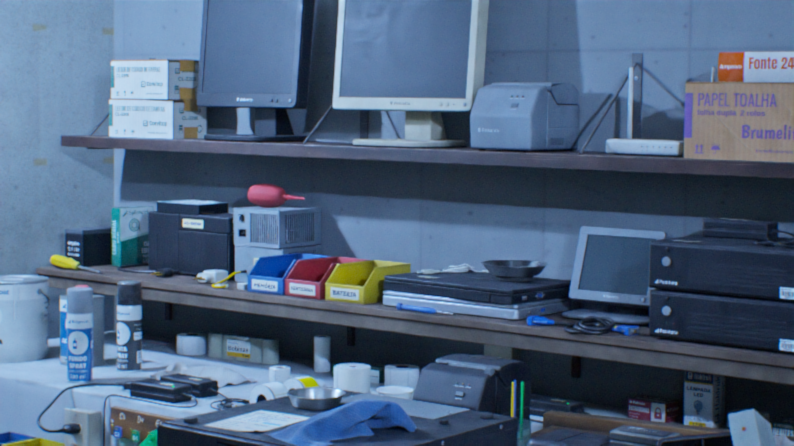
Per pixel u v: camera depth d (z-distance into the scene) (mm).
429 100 3307
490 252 3409
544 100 3115
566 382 3304
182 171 3999
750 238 2905
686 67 3089
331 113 3674
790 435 2889
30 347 3685
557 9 3269
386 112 3570
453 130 3454
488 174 3401
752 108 2791
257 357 3713
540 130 3109
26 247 3952
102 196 4135
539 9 3296
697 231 3093
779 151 2764
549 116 3135
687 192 3102
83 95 4065
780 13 2960
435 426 2496
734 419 2178
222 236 3690
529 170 3334
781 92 2756
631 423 2903
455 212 3462
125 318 3545
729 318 2761
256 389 3078
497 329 3041
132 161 4114
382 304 3299
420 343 3544
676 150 2924
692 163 2848
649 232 3084
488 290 3092
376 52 3398
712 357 2755
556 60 3277
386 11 3385
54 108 3994
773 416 3013
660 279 2839
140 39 4070
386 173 3579
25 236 3947
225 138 3614
